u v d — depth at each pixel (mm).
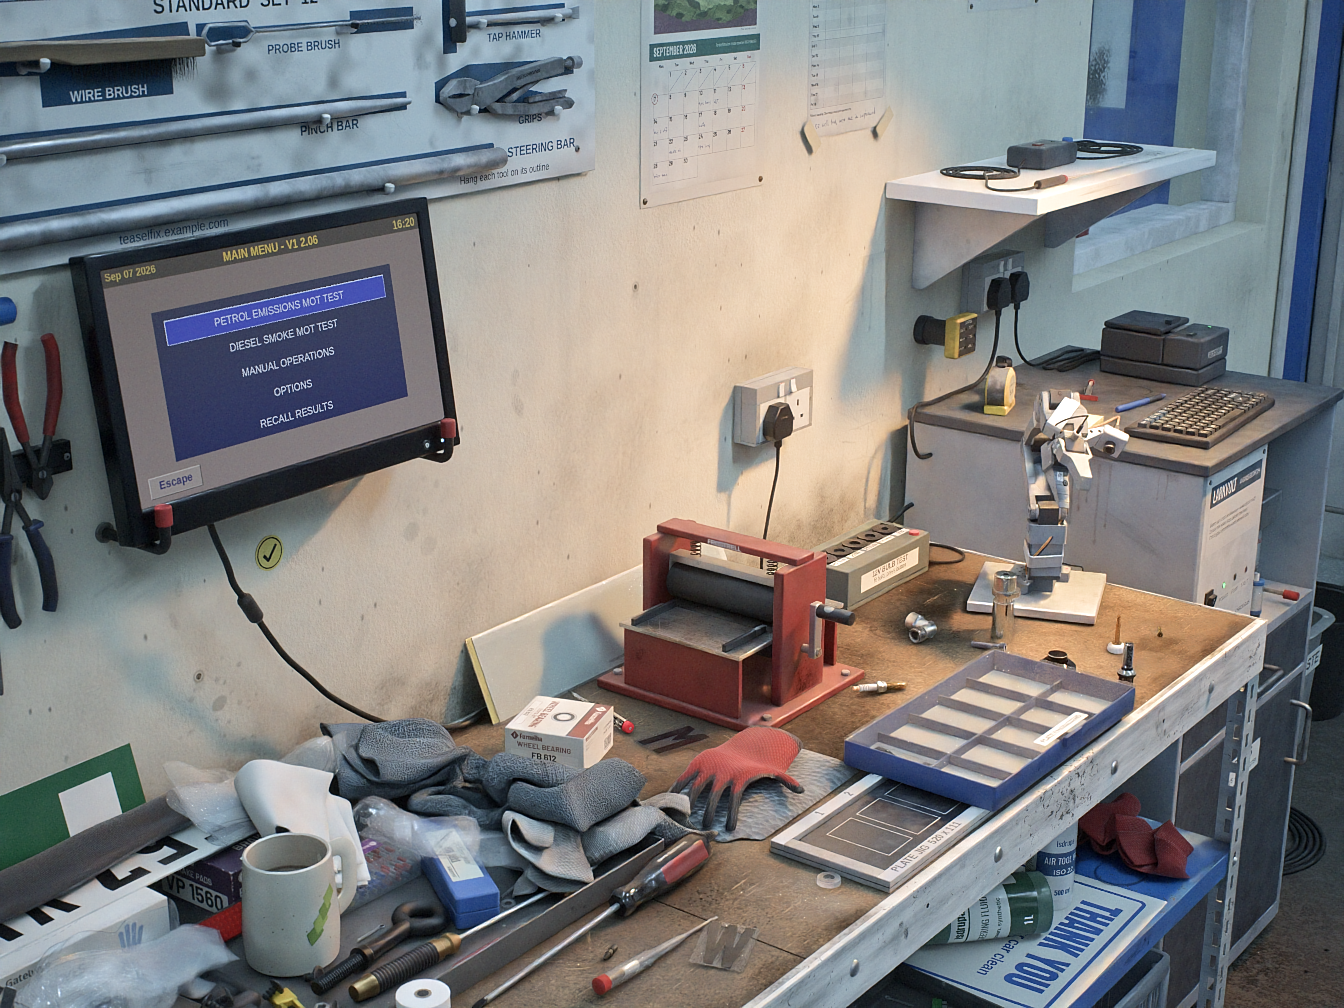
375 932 1944
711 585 2508
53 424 1843
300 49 2011
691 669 2441
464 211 2270
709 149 2625
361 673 2283
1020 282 3298
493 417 2382
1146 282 3868
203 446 1933
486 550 2420
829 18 2792
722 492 2813
